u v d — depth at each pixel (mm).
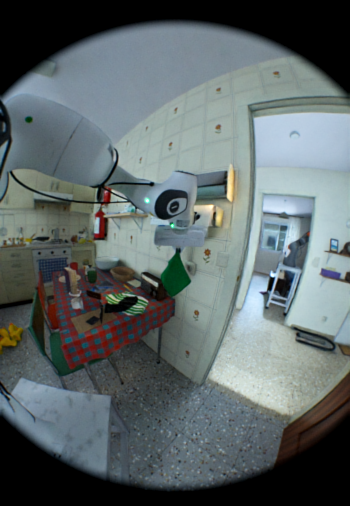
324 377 581
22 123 53
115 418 284
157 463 230
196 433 423
